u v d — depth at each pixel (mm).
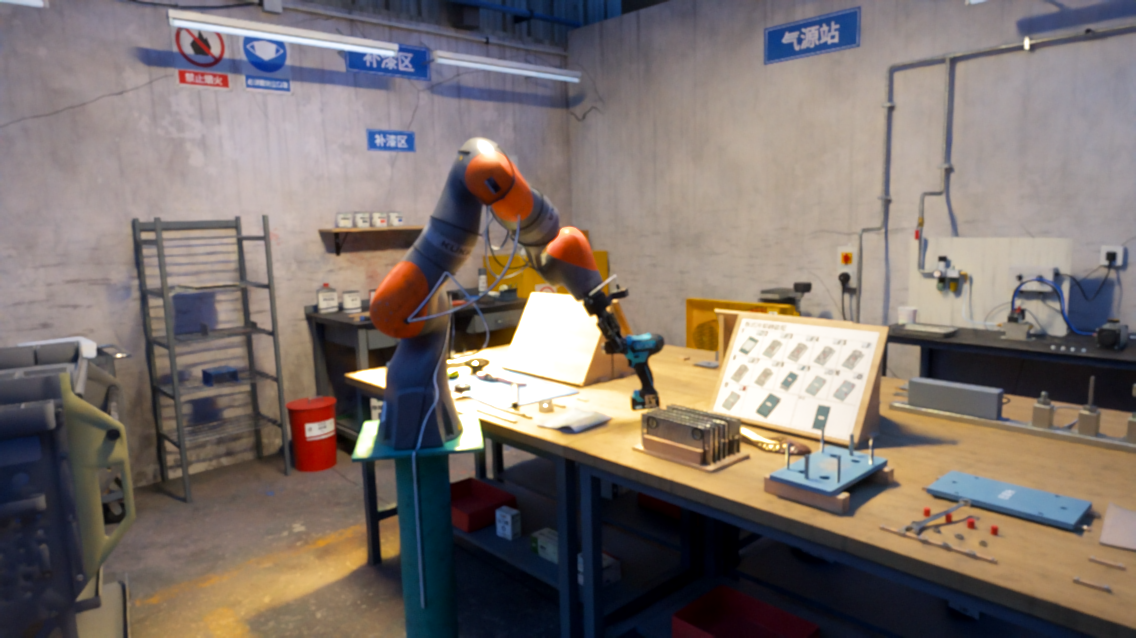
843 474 1525
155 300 3906
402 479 1948
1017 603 1143
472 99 5166
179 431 3622
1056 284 3253
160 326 3934
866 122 4061
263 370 4333
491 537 2691
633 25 5210
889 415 2105
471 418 2129
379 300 1823
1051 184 3448
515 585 2769
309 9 4297
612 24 5355
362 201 4666
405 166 4853
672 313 5267
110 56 3667
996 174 3615
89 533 1978
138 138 3783
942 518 1407
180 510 3587
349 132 4564
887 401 2255
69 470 1937
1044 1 3381
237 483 3936
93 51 3616
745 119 4628
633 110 5307
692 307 4462
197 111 3962
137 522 3456
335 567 2953
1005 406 2164
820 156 4286
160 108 3839
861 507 1469
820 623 2076
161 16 3804
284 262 4360
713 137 4823
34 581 1926
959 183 3745
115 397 2358
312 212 4449
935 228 3859
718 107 4766
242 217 4172
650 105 5184
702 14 4770
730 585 2300
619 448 1878
